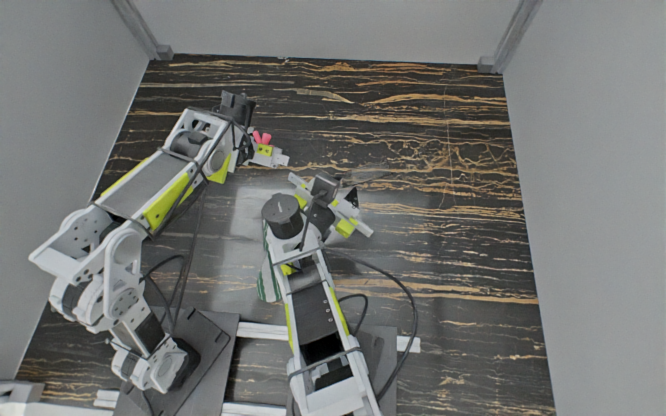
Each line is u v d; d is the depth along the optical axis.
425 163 0.966
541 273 0.795
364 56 1.127
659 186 0.499
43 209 0.809
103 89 0.971
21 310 0.771
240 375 0.753
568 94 0.735
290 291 0.512
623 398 0.538
